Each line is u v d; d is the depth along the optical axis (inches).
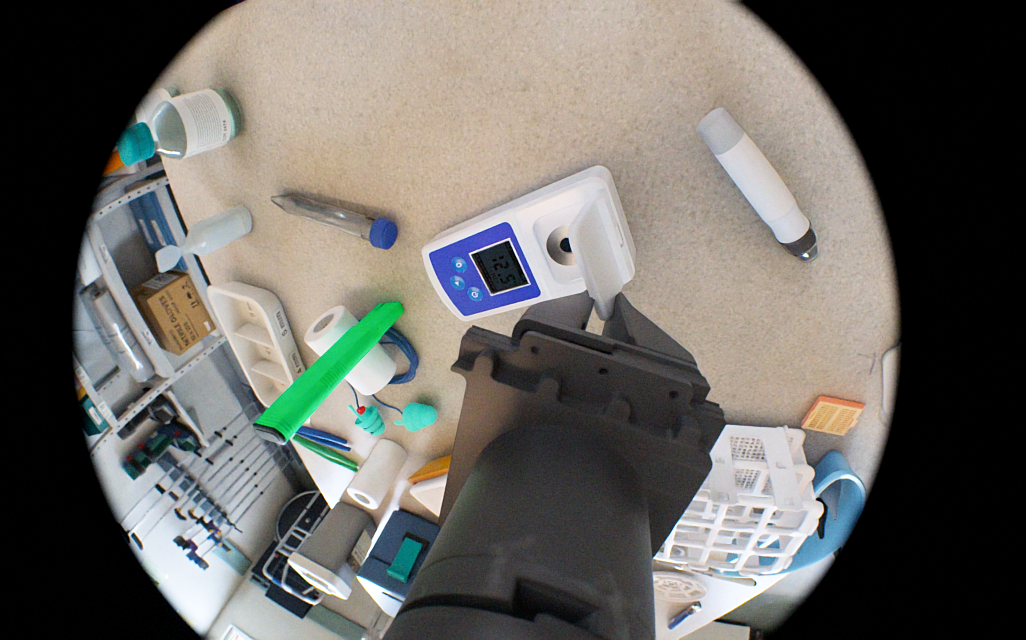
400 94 8.24
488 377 4.19
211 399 90.81
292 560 23.29
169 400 70.60
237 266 14.52
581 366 4.03
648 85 6.49
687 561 10.88
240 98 9.69
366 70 8.13
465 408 4.44
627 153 7.37
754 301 8.14
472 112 7.96
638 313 5.83
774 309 8.06
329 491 27.31
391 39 7.53
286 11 7.73
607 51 6.39
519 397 4.15
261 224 12.51
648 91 6.56
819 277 7.24
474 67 7.37
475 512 3.18
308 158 10.18
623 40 6.18
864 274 6.74
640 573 2.79
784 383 9.02
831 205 6.36
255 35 8.34
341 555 24.12
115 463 66.32
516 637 2.01
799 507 7.73
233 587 106.49
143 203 56.55
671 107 6.57
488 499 3.27
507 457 3.80
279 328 14.80
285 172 10.77
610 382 3.98
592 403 4.13
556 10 6.25
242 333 15.94
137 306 61.75
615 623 2.24
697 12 5.44
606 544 2.79
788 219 6.27
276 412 8.57
